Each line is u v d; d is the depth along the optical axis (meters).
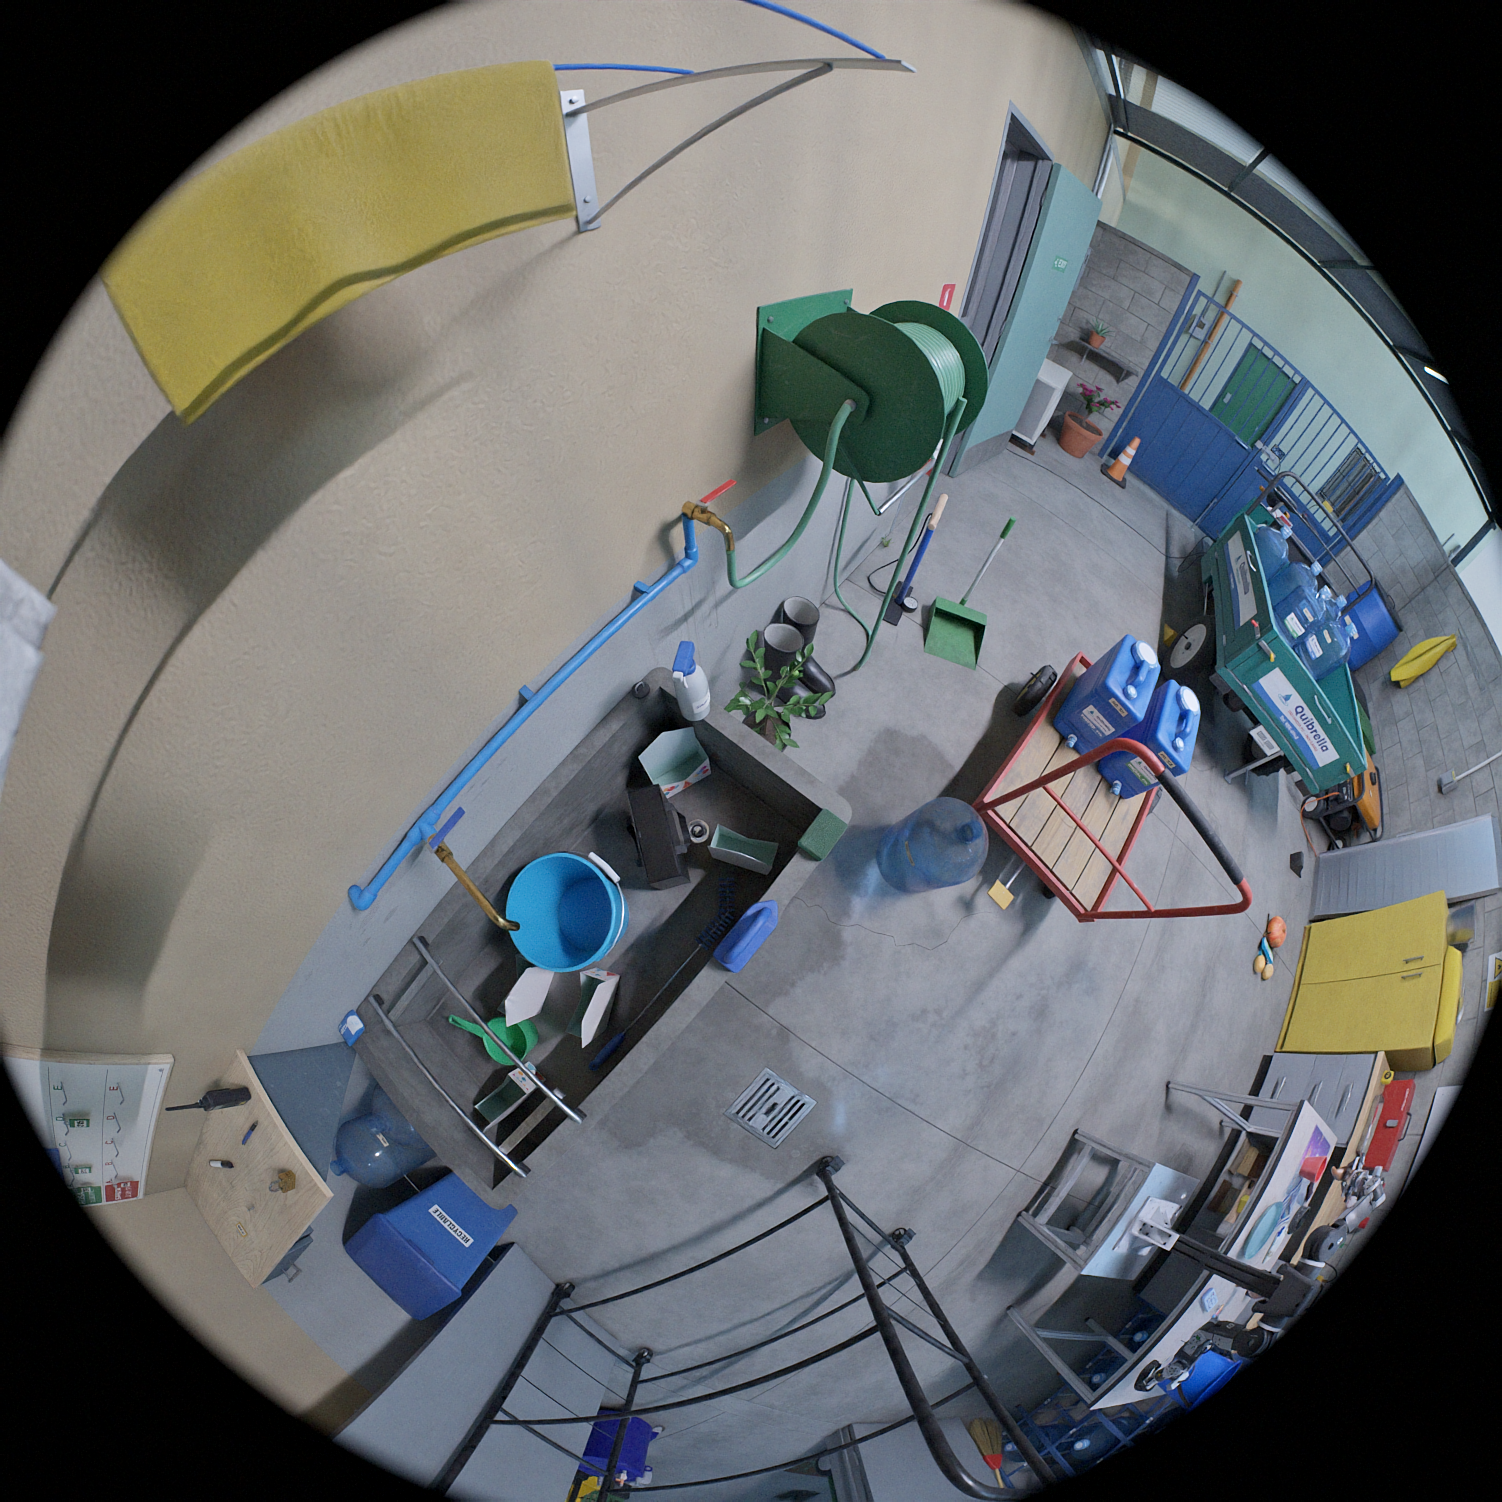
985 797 1.281
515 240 0.232
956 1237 0.931
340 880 0.570
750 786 1.212
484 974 1.061
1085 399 2.266
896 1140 1.131
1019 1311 0.679
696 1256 0.951
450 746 0.666
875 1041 1.278
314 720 0.412
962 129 0.293
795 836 1.220
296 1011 0.560
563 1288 0.809
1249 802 1.541
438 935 0.844
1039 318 1.392
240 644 0.279
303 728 0.402
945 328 0.573
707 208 0.323
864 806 1.588
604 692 0.979
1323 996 0.808
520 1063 0.719
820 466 1.093
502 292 0.274
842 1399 0.531
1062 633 1.909
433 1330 0.394
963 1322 0.707
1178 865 1.448
